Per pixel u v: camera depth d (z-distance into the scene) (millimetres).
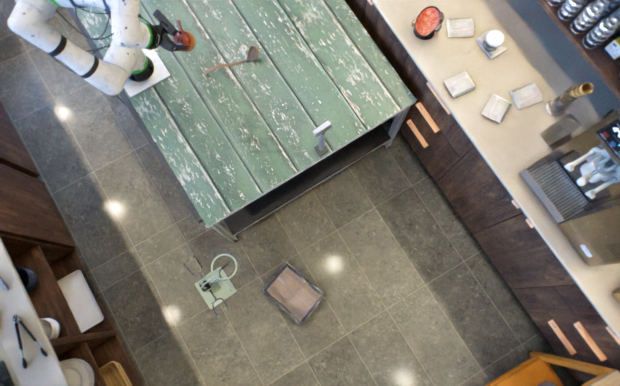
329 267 3058
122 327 2982
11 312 2128
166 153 2435
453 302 3009
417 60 2369
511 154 2260
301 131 2461
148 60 2476
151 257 3076
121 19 1822
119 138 3255
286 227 3116
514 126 2291
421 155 3018
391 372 2918
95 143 3247
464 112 2307
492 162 2252
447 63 2364
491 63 2363
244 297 3018
